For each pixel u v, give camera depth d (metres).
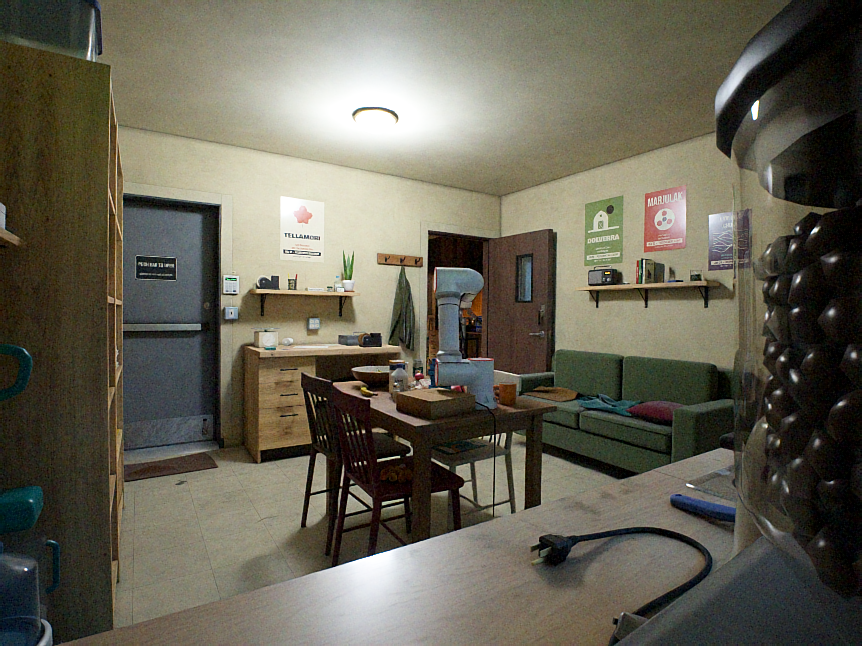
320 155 4.084
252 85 2.803
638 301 3.954
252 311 3.972
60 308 1.392
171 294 3.783
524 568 0.464
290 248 4.134
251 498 2.838
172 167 3.612
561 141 3.676
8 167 1.315
